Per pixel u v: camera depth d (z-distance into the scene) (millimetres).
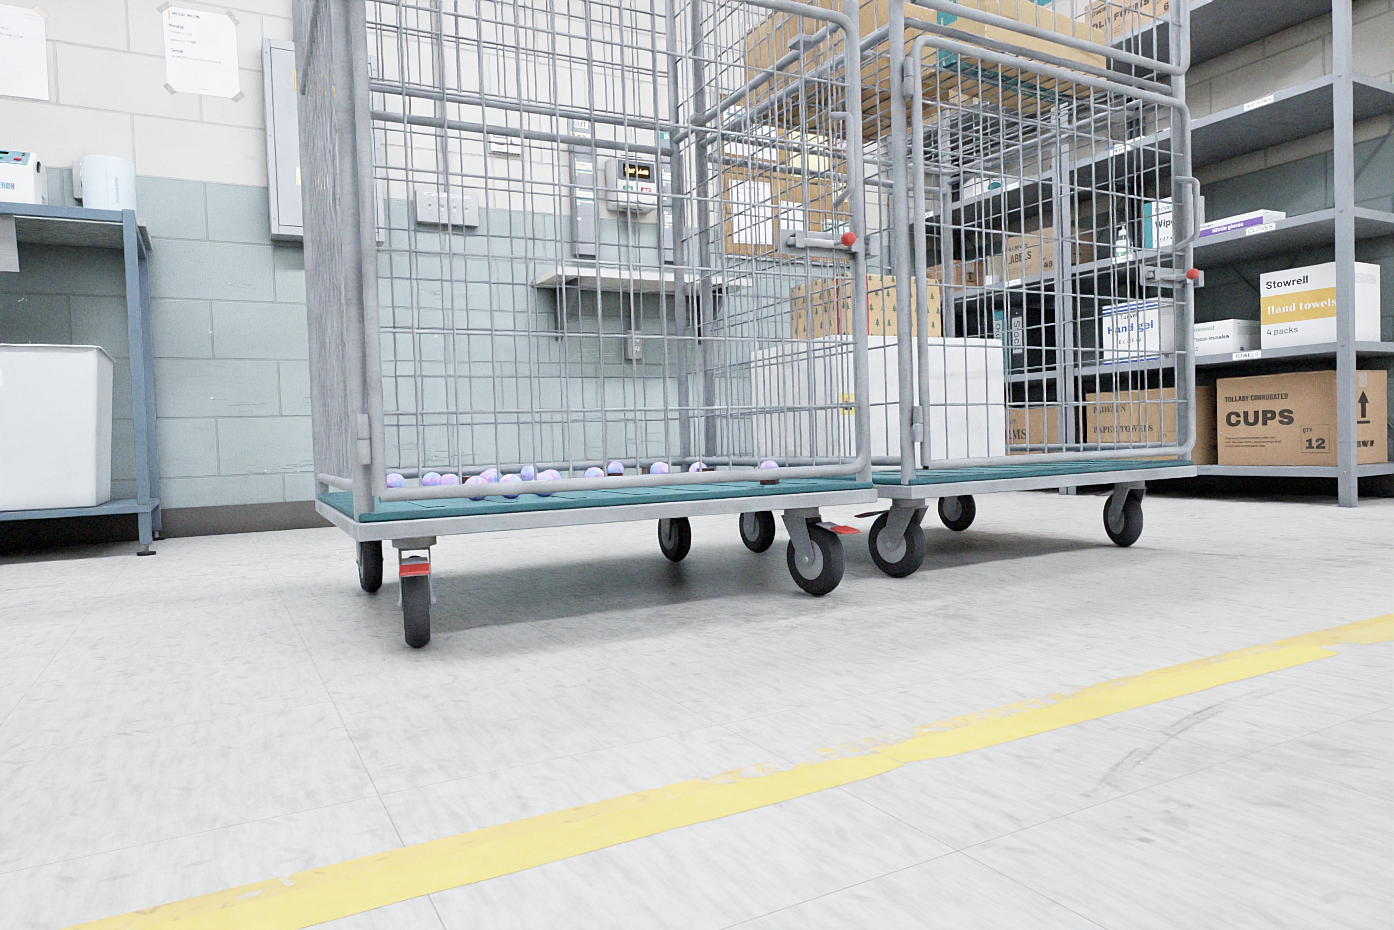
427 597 1166
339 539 2757
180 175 3004
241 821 655
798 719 847
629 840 601
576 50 3664
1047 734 783
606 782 706
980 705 872
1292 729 774
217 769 765
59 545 2853
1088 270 3445
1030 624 1226
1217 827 591
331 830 634
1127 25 3315
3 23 2774
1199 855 554
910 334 1521
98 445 2502
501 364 3529
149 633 1372
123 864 592
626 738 810
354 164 1114
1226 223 3083
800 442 1802
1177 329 1909
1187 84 3549
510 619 1386
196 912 526
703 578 1733
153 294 2971
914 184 1504
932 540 2219
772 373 1998
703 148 2085
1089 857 556
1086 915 490
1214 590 1429
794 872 550
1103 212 3903
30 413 2375
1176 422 1861
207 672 1111
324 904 530
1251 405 3001
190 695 1006
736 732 816
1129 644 1095
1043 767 707
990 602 1393
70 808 690
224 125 3064
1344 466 2690
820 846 583
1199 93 3508
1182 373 1905
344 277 1118
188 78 3011
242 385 3098
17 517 2344
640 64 3800
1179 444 1917
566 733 829
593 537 2563
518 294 3559
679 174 2054
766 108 1850
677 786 693
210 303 3050
